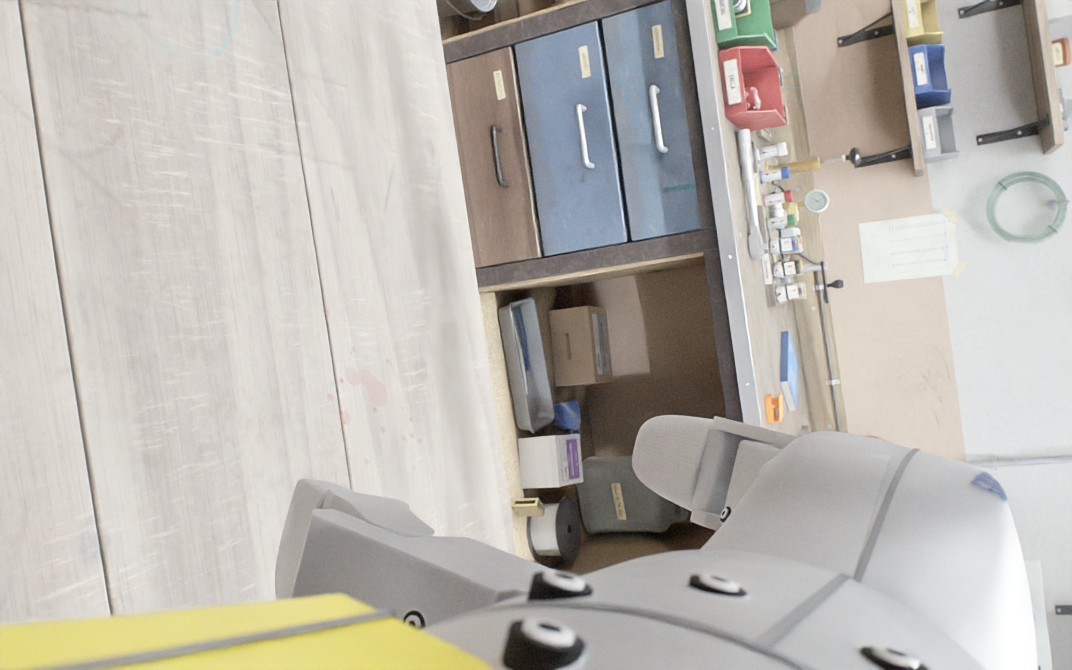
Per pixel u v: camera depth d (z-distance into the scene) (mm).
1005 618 91
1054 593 2033
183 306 444
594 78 1725
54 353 375
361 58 620
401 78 667
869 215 2139
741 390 1623
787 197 1814
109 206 411
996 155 2015
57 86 393
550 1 2438
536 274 1809
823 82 2159
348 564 123
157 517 414
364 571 121
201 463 442
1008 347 2036
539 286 2126
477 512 691
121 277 412
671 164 1674
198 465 440
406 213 649
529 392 2091
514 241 1825
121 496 397
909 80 1895
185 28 469
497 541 715
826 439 133
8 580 344
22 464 356
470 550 129
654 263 1705
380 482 578
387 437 591
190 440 438
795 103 2162
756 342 1669
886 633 60
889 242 2124
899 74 2087
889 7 2084
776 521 103
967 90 2029
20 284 365
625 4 1686
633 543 2228
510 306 1967
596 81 1723
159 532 414
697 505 208
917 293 2108
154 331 426
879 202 2127
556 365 2251
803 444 129
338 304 560
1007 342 2036
